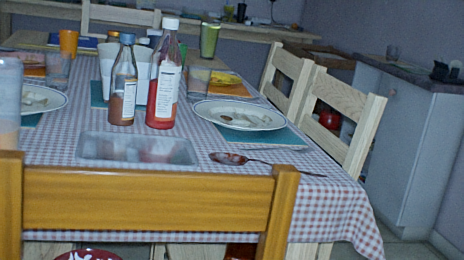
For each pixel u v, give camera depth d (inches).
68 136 41.63
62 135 41.64
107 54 62.83
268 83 76.50
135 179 25.60
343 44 139.59
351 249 91.11
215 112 53.75
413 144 92.31
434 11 102.30
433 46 101.91
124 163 37.95
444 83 89.04
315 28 158.47
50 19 151.26
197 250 49.92
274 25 155.58
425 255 93.15
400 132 96.46
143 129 46.24
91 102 51.28
